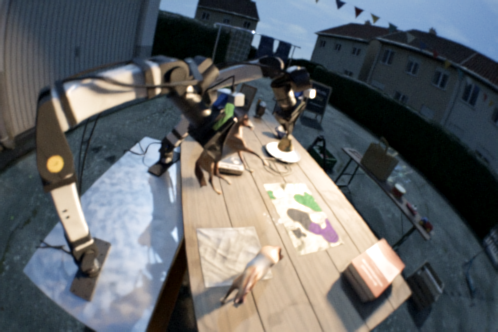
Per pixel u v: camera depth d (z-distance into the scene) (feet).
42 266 0.950
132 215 1.890
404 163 13.778
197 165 1.730
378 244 1.808
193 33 13.860
